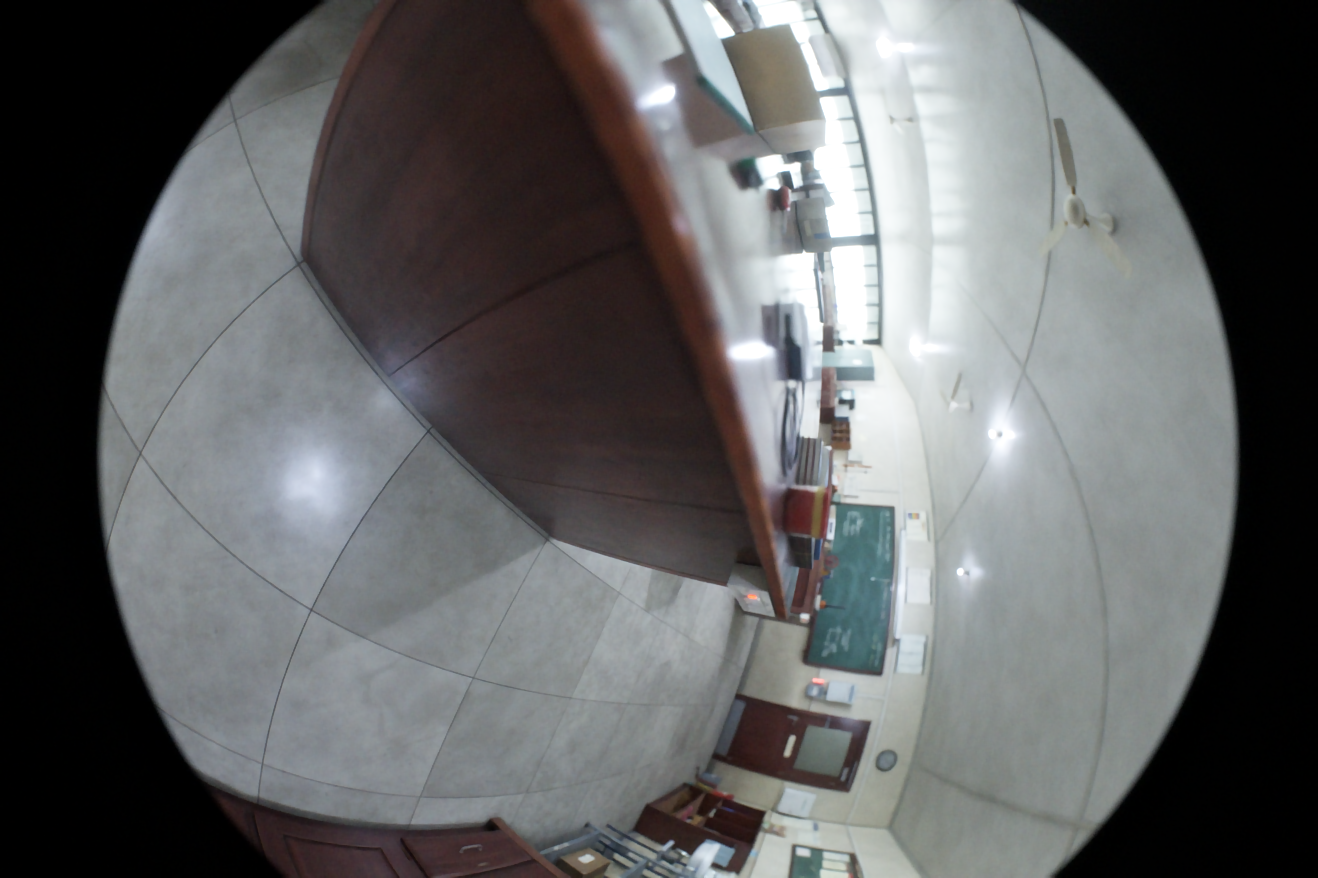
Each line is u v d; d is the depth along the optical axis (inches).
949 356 154.53
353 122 4.75
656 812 70.61
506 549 38.99
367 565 22.86
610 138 4.53
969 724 63.06
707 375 8.92
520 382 16.76
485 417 22.19
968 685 77.79
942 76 40.31
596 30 2.54
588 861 34.09
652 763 76.58
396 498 26.28
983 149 48.42
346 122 4.62
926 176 114.16
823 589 186.79
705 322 7.58
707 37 6.53
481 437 25.76
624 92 3.72
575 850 36.78
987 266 83.53
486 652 34.82
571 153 6.55
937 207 117.52
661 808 77.60
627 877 29.77
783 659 167.58
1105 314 24.21
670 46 4.61
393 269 12.45
